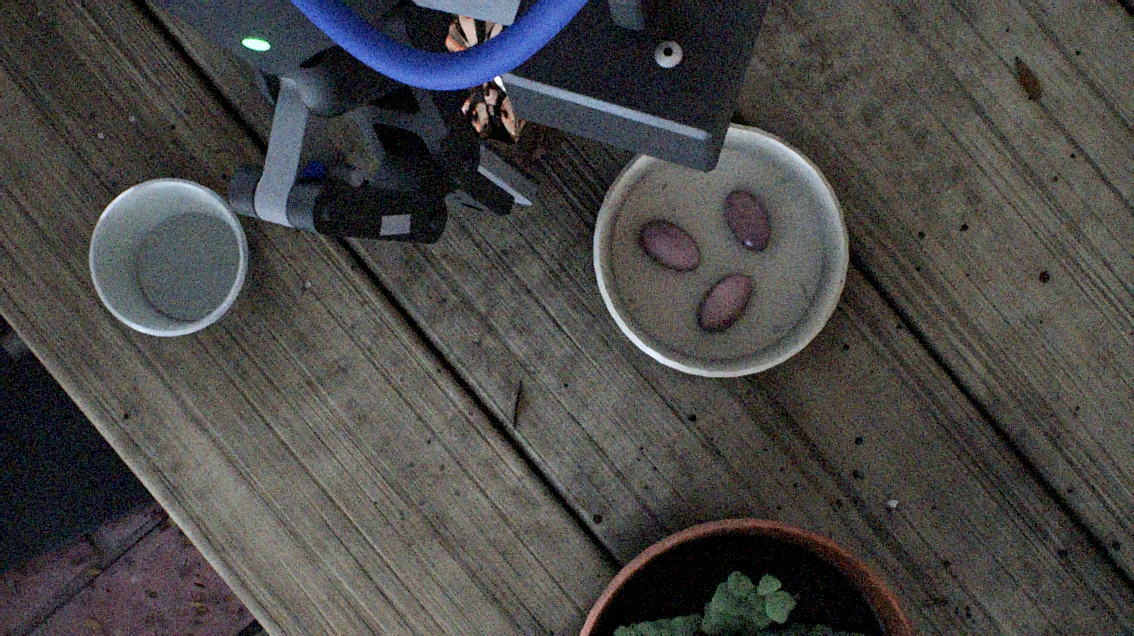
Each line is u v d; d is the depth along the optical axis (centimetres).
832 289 56.5
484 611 57.8
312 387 58.1
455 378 58.4
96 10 58.6
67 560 145.4
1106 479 58.1
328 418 58.0
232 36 42.7
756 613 45.9
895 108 58.6
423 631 57.8
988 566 58.0
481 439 58.1
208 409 58.0
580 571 57.9
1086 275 58.4
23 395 144.6
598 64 40.5
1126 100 58.6
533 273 58.3
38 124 58.4
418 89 47.6
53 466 144.4
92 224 58.3
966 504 58.1
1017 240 58.4
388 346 58.2
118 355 58.1
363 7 42.3
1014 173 58.5
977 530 58.0
